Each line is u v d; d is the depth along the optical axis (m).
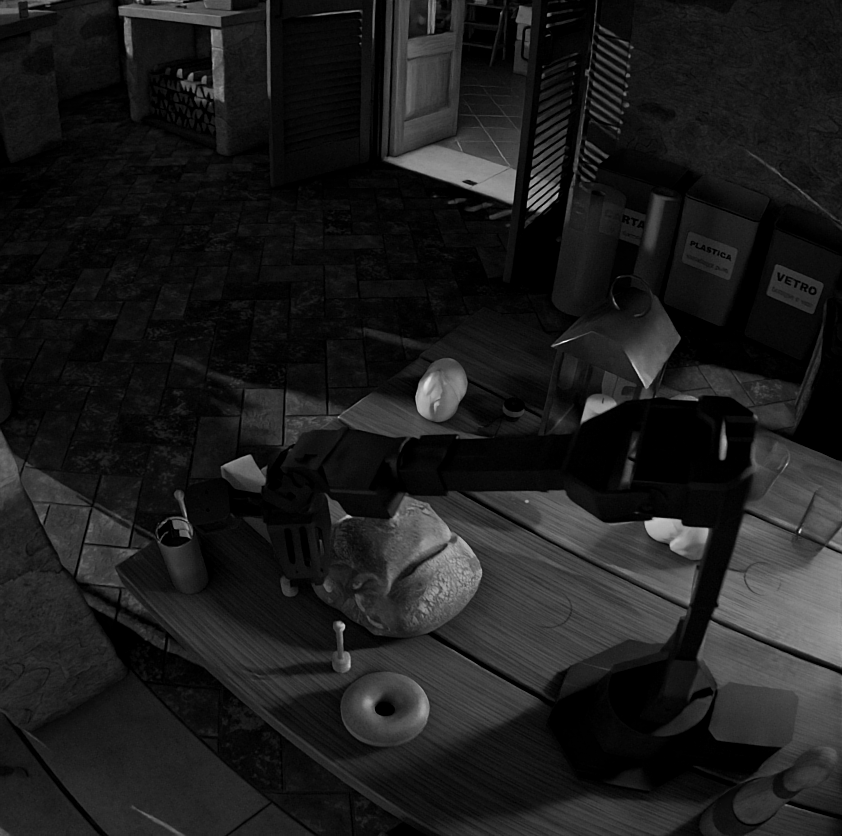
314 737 0.565
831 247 2.428
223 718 1.180
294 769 1.080
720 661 0.622
